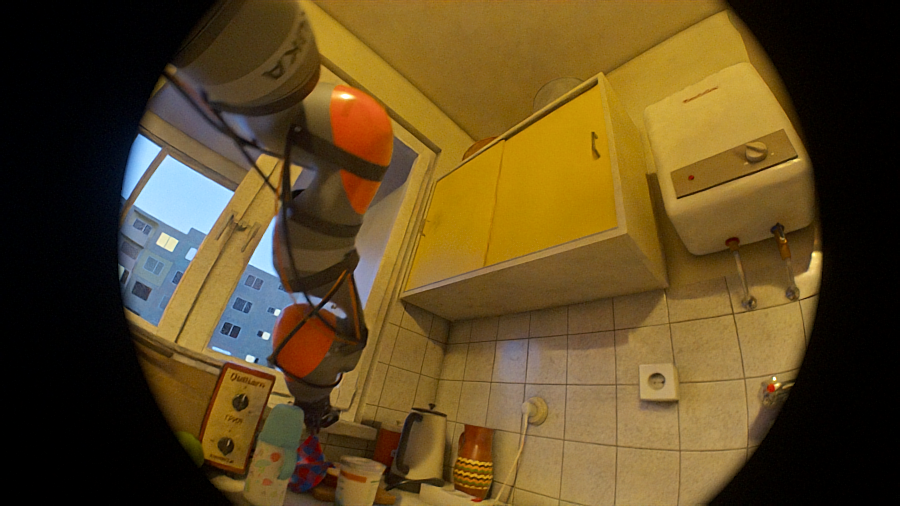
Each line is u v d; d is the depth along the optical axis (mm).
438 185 1502
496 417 983
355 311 517
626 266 736
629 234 632
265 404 536
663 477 585
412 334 1245
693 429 594
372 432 944
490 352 1140
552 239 799
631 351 783
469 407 1084
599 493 660
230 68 232
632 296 853
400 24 1387
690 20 1126
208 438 447
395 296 1255
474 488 789
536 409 872
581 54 1374
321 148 412
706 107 669
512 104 1675
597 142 848
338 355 531
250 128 369
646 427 667
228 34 208
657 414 664
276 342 484
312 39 289
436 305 1224
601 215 721
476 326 1263
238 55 226
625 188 714
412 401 1159
